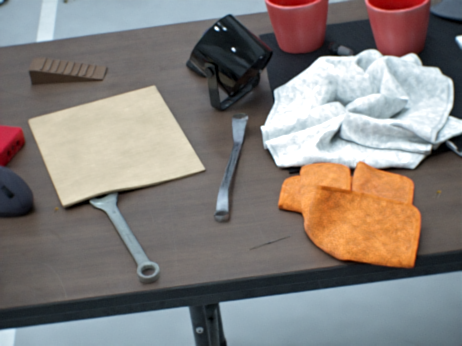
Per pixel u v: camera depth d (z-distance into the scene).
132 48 2.199
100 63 2.167
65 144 1.953
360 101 1.869
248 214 1.751
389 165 1.792
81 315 1.693
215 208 1.772
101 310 1.690
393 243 1.634
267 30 2.196
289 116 1.937
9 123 2.034
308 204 1.718
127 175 1.856
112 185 1.829
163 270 1.669
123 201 1.813
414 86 1.925
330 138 1.839
